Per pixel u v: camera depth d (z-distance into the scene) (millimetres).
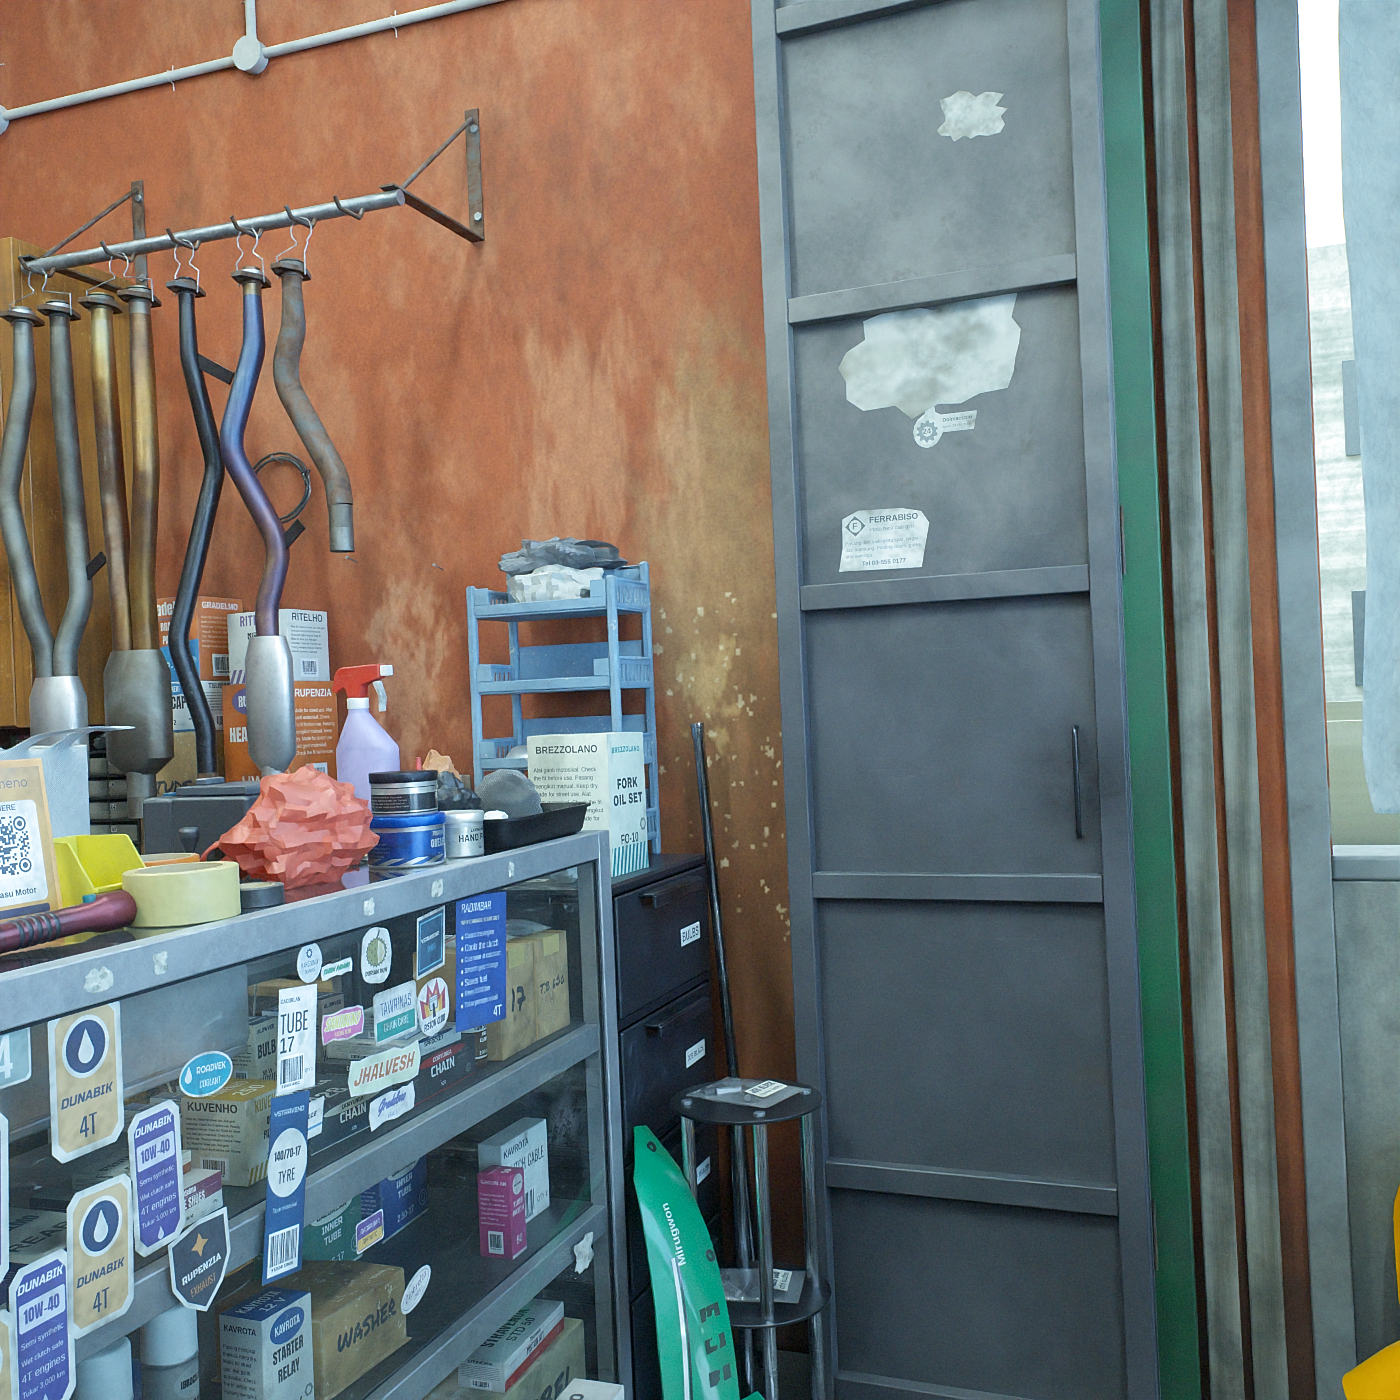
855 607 2277
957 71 2225
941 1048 2258
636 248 2597
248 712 2477
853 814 2309
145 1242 1168
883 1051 2296
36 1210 1248
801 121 2327
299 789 1511
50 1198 1278
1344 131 2159
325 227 2839
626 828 2265
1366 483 2195
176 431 2979
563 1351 1969
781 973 2516
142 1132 1170
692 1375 1912
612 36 2609
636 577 2542
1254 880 2201
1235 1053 2247
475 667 2477
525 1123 2016
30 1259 1133
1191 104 2252
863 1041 2309
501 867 1752
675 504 2577
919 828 2267
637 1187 2043
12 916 1248
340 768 2145
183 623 2513
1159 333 2273
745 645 2532
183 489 2975
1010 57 2193
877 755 2292
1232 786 2210
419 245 2762
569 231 2646
